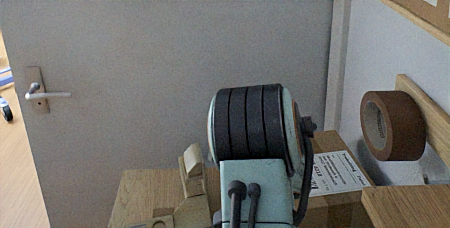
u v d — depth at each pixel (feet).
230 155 0.803
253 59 3.149
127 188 2.681
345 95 2.915
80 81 3.188
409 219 0.973
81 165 3.491
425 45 1.797
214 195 2.579
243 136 0.796
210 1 2.966
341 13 2.780
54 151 3.431
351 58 2.755
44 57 3.104
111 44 3.076
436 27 1.635
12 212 5.775
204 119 3.344
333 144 2.516
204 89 3.239
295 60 3.160
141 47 3.091
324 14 3.023
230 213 0.721
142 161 3.489
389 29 2.151
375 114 2.009
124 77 3.183
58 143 3.401
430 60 1.762
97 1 2.947
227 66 3.167
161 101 3.271
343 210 2.071
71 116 3.306
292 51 3.131
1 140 7.493
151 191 2.643
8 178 6.475
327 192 2.132
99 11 2.976
